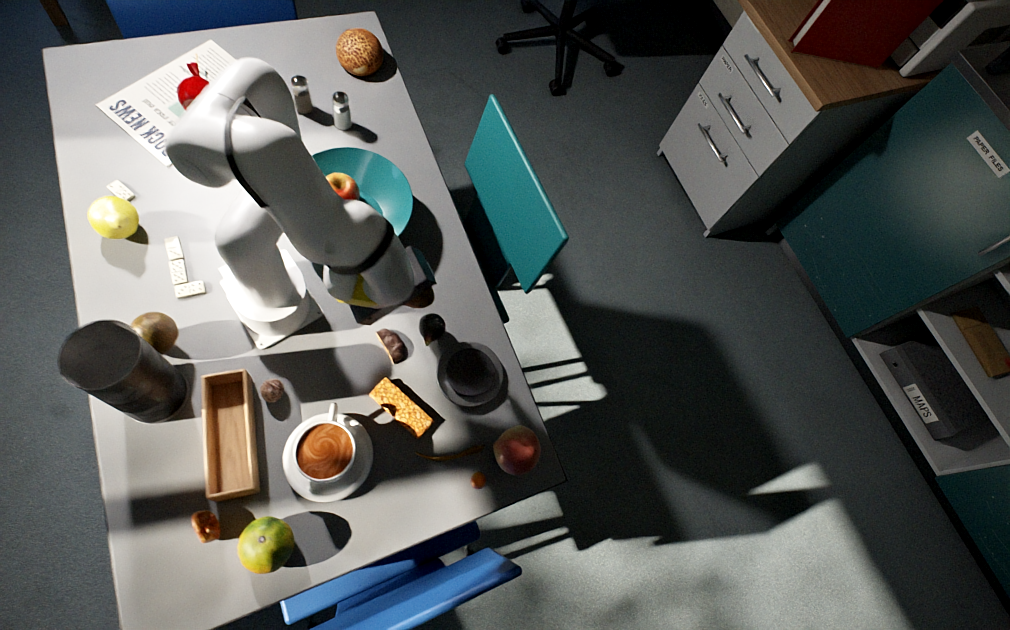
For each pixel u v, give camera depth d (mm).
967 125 1512
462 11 2493
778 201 2168
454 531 1198
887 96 1678
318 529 902
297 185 609
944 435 1882
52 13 2030
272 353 1002
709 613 1657
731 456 1869
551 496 1711
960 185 1567
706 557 1721
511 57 2432
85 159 1088
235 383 964
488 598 1567
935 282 1701
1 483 1469
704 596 1673
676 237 2199
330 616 1482
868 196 1823
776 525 1802
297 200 620
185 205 1087
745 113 1848
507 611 1562
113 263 1016
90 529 1464
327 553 891
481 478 947
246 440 931
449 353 1050
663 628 1617
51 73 1151
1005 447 1823
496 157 1296
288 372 994
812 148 1819
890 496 1915
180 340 983
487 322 1102
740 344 2053
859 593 1761
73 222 1033
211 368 973
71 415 1563
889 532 1862
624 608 1620
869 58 1617
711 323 2067
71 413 1565
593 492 1739
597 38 2581
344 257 678
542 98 2368
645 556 1689
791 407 1985
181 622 821
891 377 1995
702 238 2220
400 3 2443
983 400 1704
